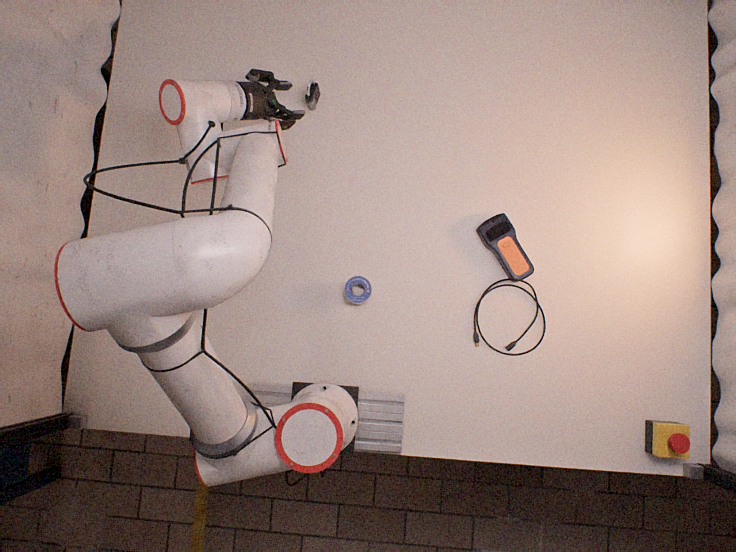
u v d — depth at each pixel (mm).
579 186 1179
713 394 1993
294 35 1234
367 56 1225
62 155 1091
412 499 1964
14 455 1731
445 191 1182
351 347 1143
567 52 1219
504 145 1193
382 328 1147
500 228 1143
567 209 1173
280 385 1097
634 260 1156
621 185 1178
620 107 1200
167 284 589
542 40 1223
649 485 1956
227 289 619
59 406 1128
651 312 1142
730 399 1085
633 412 1116
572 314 1144
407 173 1189
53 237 1091
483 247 1165
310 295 1158
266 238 659
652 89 1204
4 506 1983
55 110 1066
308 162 1196
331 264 1166
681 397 1119
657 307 1143
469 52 1222
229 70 1226
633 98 1202
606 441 1110
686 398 1118
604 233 1165
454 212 1176
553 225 1169
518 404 1122
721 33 1200
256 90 1019
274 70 1224
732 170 1134
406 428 1120
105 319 607
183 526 1965
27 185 1007
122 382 1141
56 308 1115
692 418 1113
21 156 978
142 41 1239
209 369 745
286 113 1096
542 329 1141
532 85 1210
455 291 1154
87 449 2005
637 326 1139
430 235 1171
